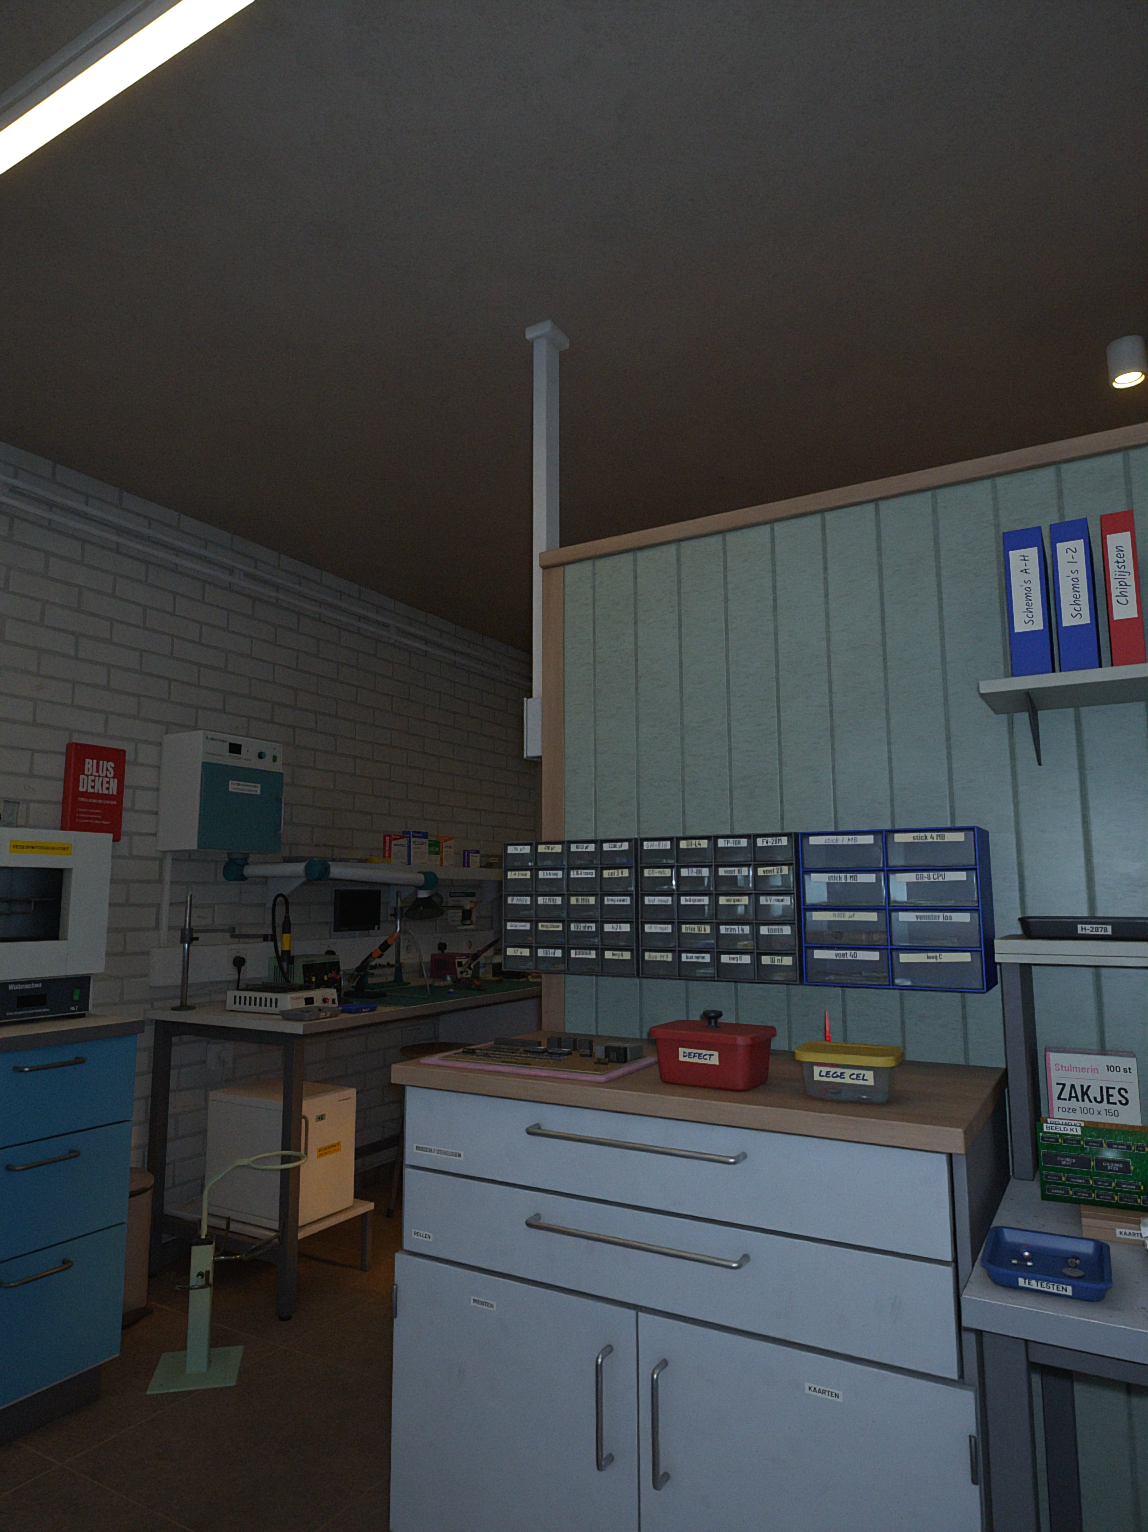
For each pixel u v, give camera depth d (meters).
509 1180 1.433
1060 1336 0.892
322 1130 2.841
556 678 2.039
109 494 3.039
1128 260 1.974
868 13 1.420
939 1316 1.117
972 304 2.122
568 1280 1.365
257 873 3.179
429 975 4.251
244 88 1.551
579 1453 1.324
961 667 1.625
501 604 4.306
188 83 1.540
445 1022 4.151
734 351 2.306
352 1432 2.058
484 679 4.789
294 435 2.723
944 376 2.418
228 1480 1.888
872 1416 1.140
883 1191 1.165
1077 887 1.497
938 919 1.452
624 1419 1.297
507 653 4.993
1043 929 1.350
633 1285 1.314
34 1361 2.011
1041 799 1.538
